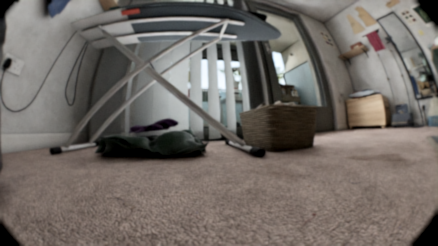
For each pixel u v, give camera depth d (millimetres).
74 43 497
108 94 443
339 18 1182
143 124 838
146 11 458
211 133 891
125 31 595
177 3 444
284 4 1343
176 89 550
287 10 1421
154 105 833
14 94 158
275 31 686
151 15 501
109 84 776
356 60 1282
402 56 469
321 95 1402
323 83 1368
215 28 691
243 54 979
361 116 1127
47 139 394
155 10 466
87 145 547
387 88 887
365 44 996
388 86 863
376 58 917
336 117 1333
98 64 877
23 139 219
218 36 784
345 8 920
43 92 362
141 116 830
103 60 770
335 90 1359
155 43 902
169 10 486
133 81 938
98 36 554
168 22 591
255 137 649
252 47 1013
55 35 294
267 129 529
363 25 833
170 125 545
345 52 1431
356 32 1036
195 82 919
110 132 779
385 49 699
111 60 825
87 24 399
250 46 998
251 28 680
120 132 842
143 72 841
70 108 623
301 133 525
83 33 446
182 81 913
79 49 577
